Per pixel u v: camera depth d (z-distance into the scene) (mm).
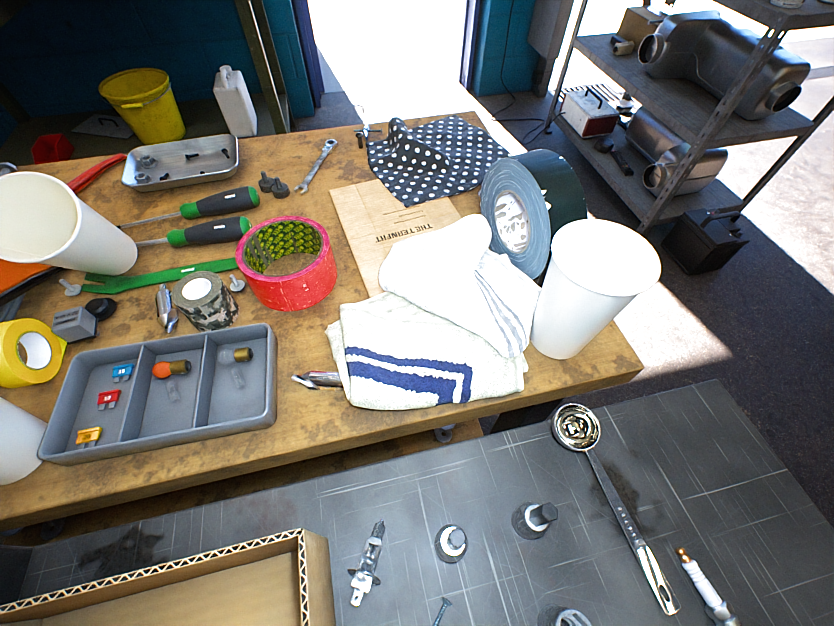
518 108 2428
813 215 1823
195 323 417
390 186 580
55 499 332
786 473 297
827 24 1063
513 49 2329
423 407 370
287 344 424
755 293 1544
